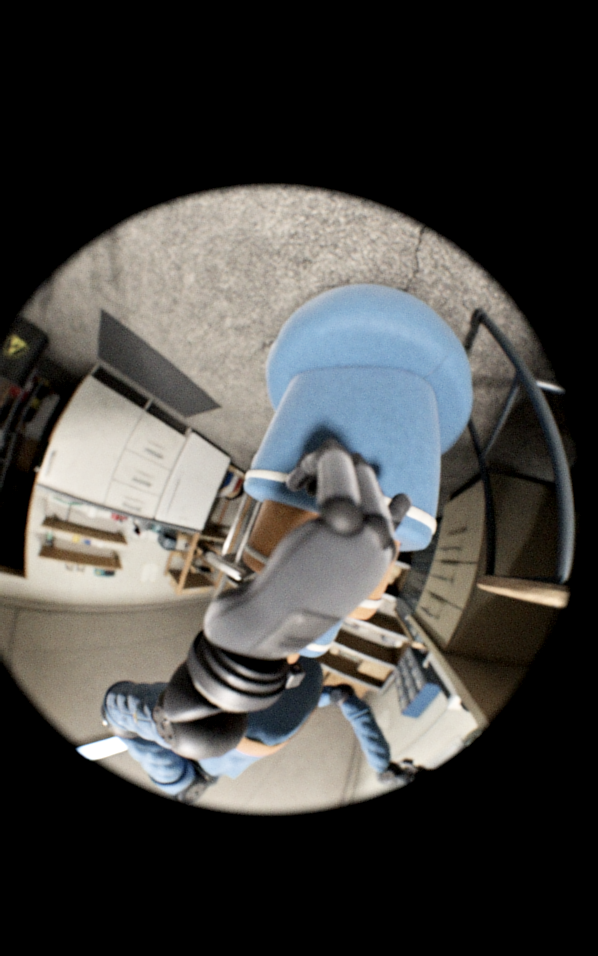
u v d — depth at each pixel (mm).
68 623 725
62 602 810
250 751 91
